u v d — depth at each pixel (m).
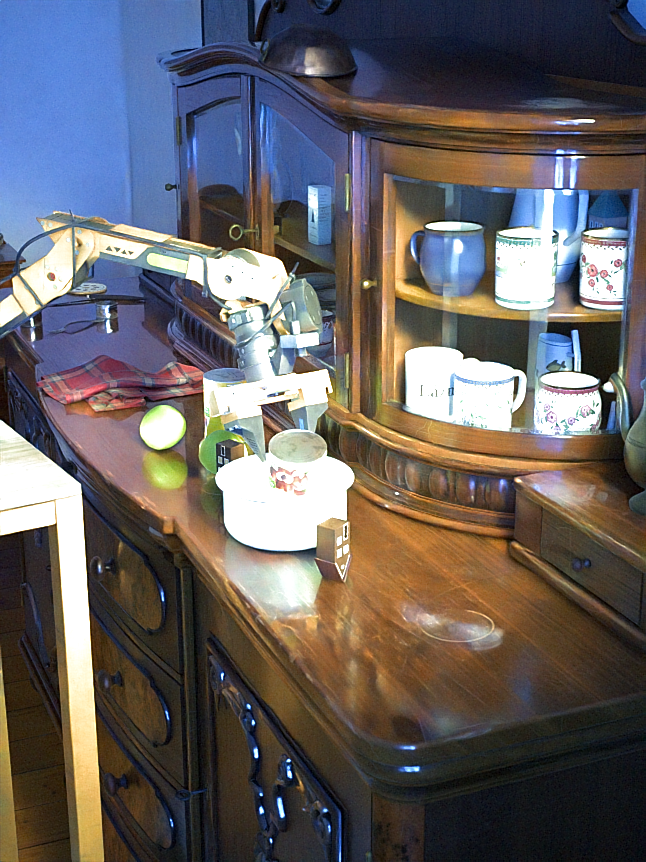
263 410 2.323
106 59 4.309
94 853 2.132
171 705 2.094
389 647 1.564
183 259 1.845
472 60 2.133
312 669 1.513
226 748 1.927
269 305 1.835
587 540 1.635
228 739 1.912
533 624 1.616
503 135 1.700
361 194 1.914
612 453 1.820
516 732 1.414
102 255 1.870
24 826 3.048
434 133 1.750
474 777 1.442
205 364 2.585
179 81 2.544
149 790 2.216
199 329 2.623
